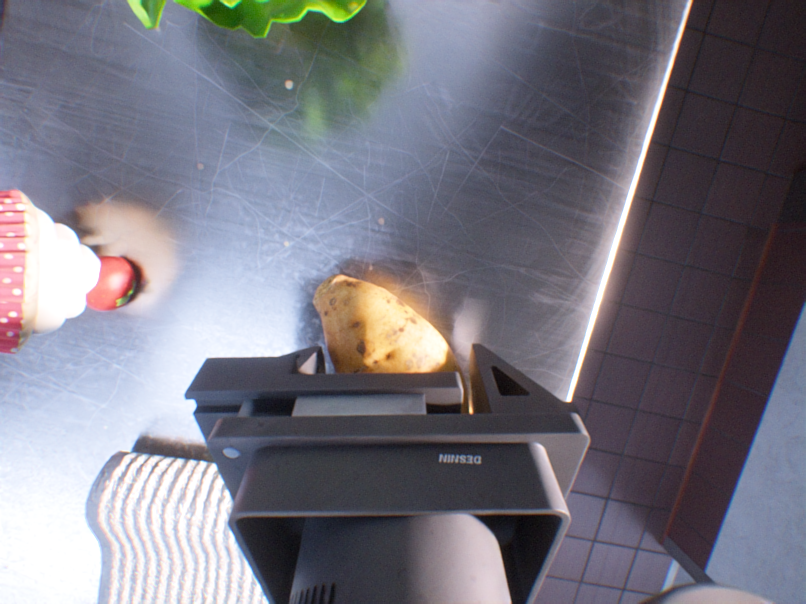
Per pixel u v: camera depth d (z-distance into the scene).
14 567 0.212
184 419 0.204
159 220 0.190
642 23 0.187
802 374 0.978
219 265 0.194
